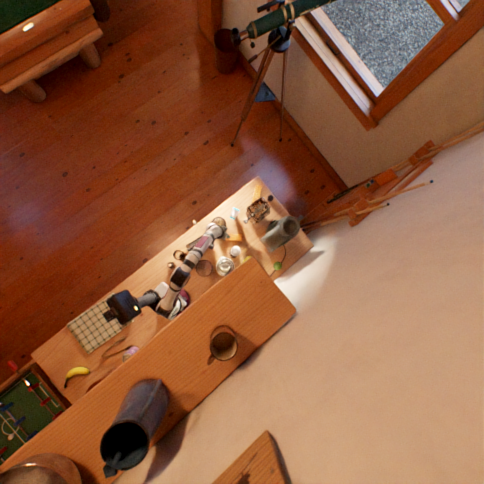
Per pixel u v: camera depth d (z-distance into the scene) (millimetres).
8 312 2207
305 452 375
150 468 667
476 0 1169
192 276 1540
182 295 1479
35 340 2219
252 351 825
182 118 2544
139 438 680
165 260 1527
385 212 1160
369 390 388
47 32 1674
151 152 2477
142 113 2494
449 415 284
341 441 349
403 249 713
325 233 1772
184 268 1005
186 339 801
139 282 1497
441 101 1442
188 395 789
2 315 2199
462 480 232
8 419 1479
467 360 322
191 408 787
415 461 270
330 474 322
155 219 2433
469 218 608
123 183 2419
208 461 519
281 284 1396
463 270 468
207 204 2511
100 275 2330
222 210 1596
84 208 2356
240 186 2569
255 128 2638
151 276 1509
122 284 1484
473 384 294
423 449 274
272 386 589
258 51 2357
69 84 2423
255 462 399
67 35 1804
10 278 2230
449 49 1252
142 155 2463
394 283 596
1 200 2268
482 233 523
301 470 355
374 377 403
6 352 2182
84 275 2311
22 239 2266
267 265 1607
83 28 1836
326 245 1433
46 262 2278
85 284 2307
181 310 1463
